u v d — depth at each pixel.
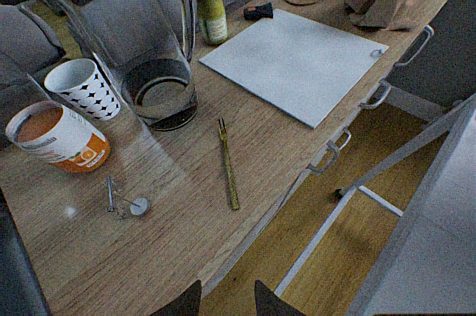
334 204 1.023
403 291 0.231
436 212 0.272
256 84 0.366
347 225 0.968
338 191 0.995
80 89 0.284
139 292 0.217
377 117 1.285
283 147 0.298
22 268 0.323
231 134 0.317
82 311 0.211
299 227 0.979
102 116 0.341
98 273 0.229
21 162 0.318
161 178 0.286
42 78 0.492
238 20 0.496
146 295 0.215
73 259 0.238
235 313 0.826
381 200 0.822
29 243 0.252
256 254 0.932
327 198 1.042
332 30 0.437
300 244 0.940
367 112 1.312
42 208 0.275
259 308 0.106
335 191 1.011
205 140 0.314
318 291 0.844
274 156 0.291
